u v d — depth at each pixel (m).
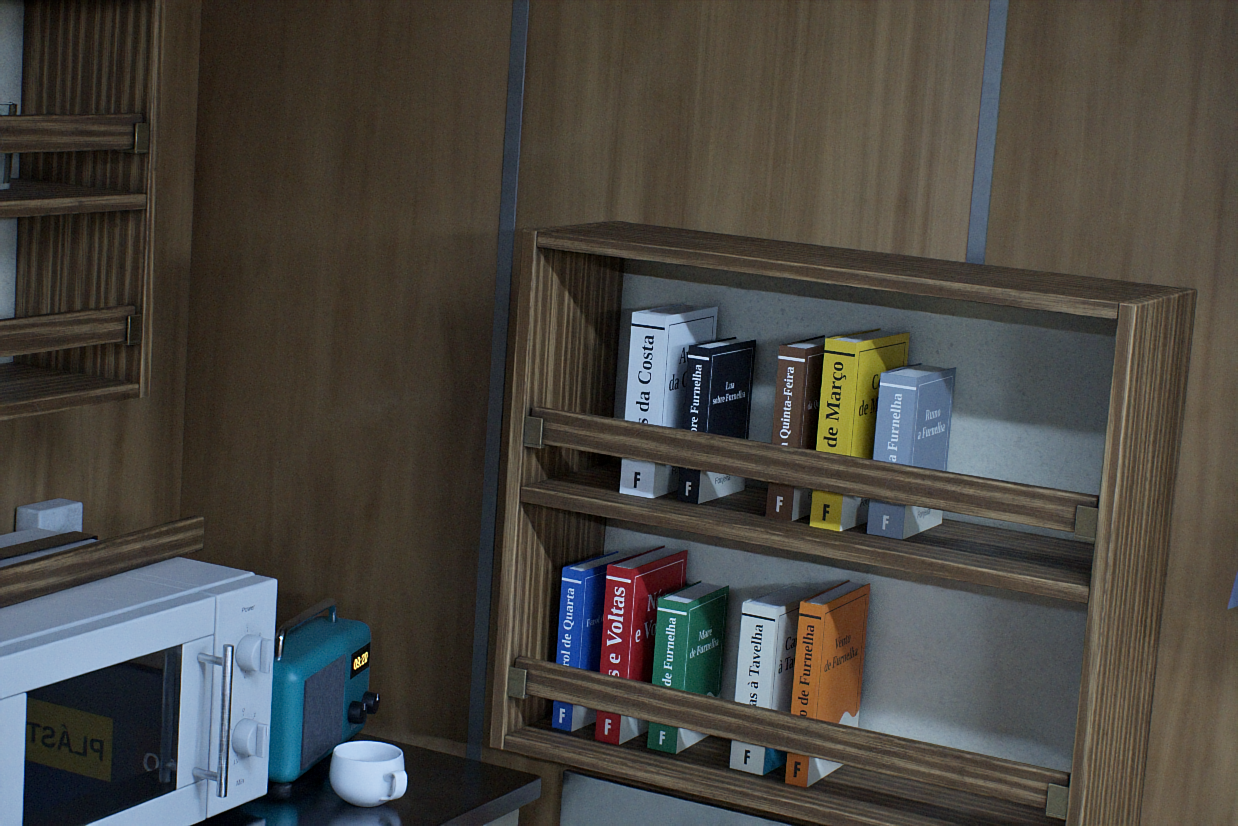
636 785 3.048
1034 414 2.752
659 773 2.783
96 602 2.664
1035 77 2.717
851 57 2.816
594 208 2.994
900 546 2.651
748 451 2.694
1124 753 2.656
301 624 3.094
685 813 3.011
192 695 2.720
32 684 2.484
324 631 3.057
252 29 3.201
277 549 3.274
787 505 2.741
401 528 3.177
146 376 2.919
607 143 2.976
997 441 2.776
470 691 3.153
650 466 2.809
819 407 2.767
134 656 2.621
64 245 2.944
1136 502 2.562
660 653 2.843
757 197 2.891
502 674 2.865
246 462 3.282
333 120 3.158
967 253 2.774
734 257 2.669
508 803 2.996
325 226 3.182
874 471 2.627
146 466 3.268
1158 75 2.653
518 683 2.860
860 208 2.831
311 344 3.212
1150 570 2.646
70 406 2.811
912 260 2.746
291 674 2.895
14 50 2.930
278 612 3.285
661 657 2.843
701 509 2.770
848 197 2.837
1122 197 2.686
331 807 2.889
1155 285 2.661
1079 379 2.723
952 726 2.839
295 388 3.232
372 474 3.189
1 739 2.454
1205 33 2.624
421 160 3.102
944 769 2.627
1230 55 2.614
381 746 2.943
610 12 2.954
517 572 2.850
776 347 2.891
